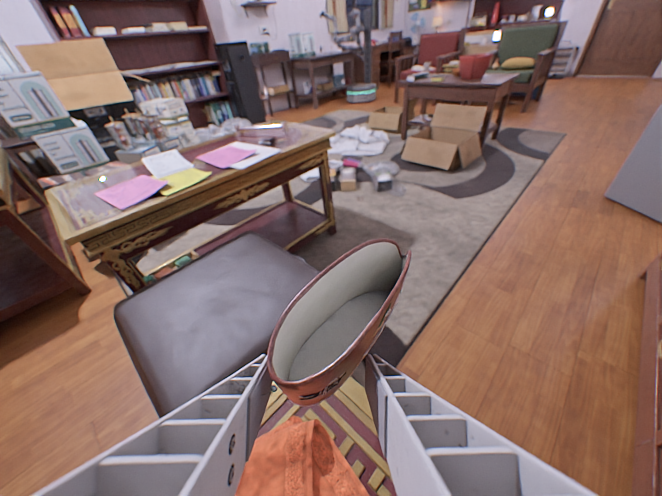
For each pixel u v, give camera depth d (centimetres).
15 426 90.4
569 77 474.3
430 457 5.9
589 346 94.9
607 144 231.5
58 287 129.4
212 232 173.9
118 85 236.3
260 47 377.5
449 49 391.4
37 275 136.1
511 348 96.8
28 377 104.4
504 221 157.2
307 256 146.4
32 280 133.3
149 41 305.7
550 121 293.2
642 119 273.0
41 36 251.0
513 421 79.3
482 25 498.7
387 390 8.9
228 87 341.3
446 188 193.1
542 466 5.6
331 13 453.4
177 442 6.9
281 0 396.3
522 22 451.7
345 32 517.0
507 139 259.4
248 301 69.5
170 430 6.8
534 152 229.6
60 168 176.6
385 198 189.3
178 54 329.5
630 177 151.8
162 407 51.8
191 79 332.9
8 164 169.1
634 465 65.1
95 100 229.3
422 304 114.5
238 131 133.0
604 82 419.5
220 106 366.5
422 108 292.5
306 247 152.8
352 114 394.2
